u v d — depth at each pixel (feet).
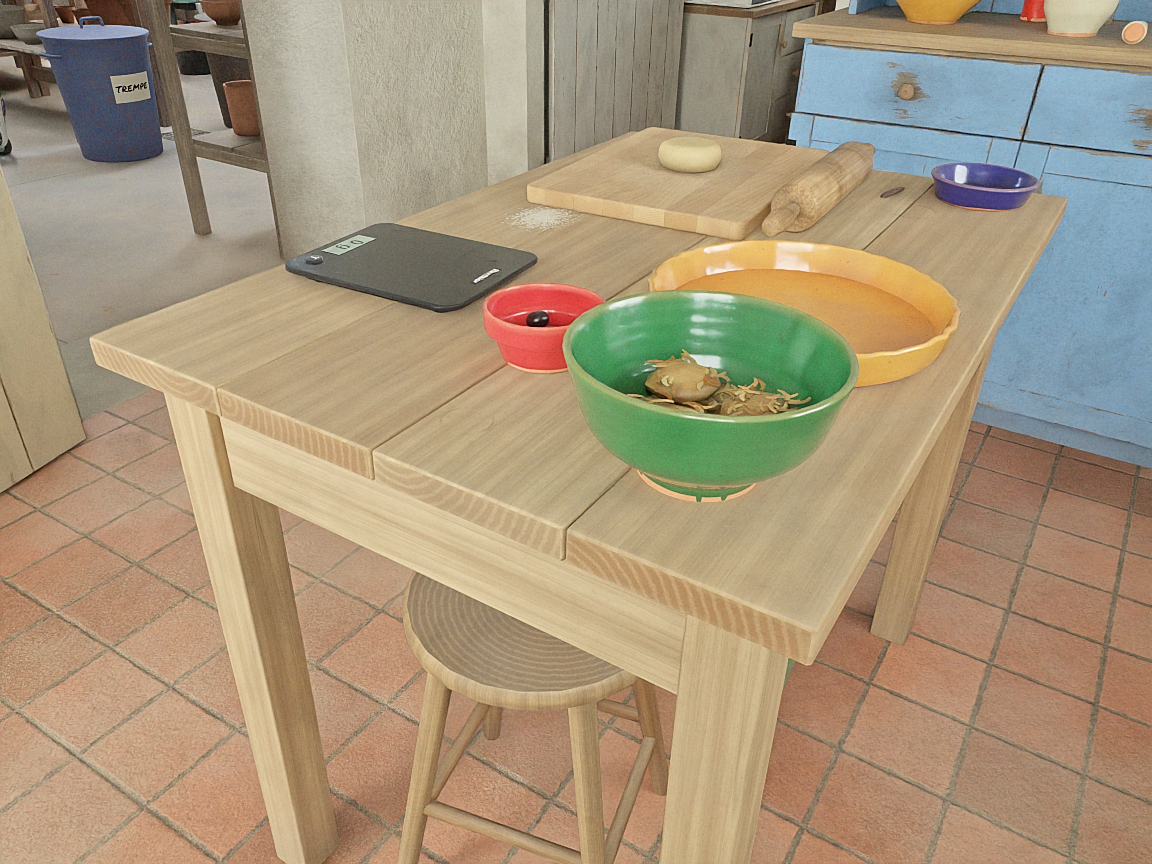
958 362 2.608
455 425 2.256
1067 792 4.376
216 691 4.812
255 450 2.723
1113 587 5.668
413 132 9.375
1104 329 6.430
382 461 2.144
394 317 2.813
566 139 10.829
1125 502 6.461
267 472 2.741
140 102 13.425
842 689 4.897
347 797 4.269
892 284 2.970
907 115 6.496
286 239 9.944
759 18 12.597
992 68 6.092
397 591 5.507
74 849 4.035
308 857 3.877
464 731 4.029
